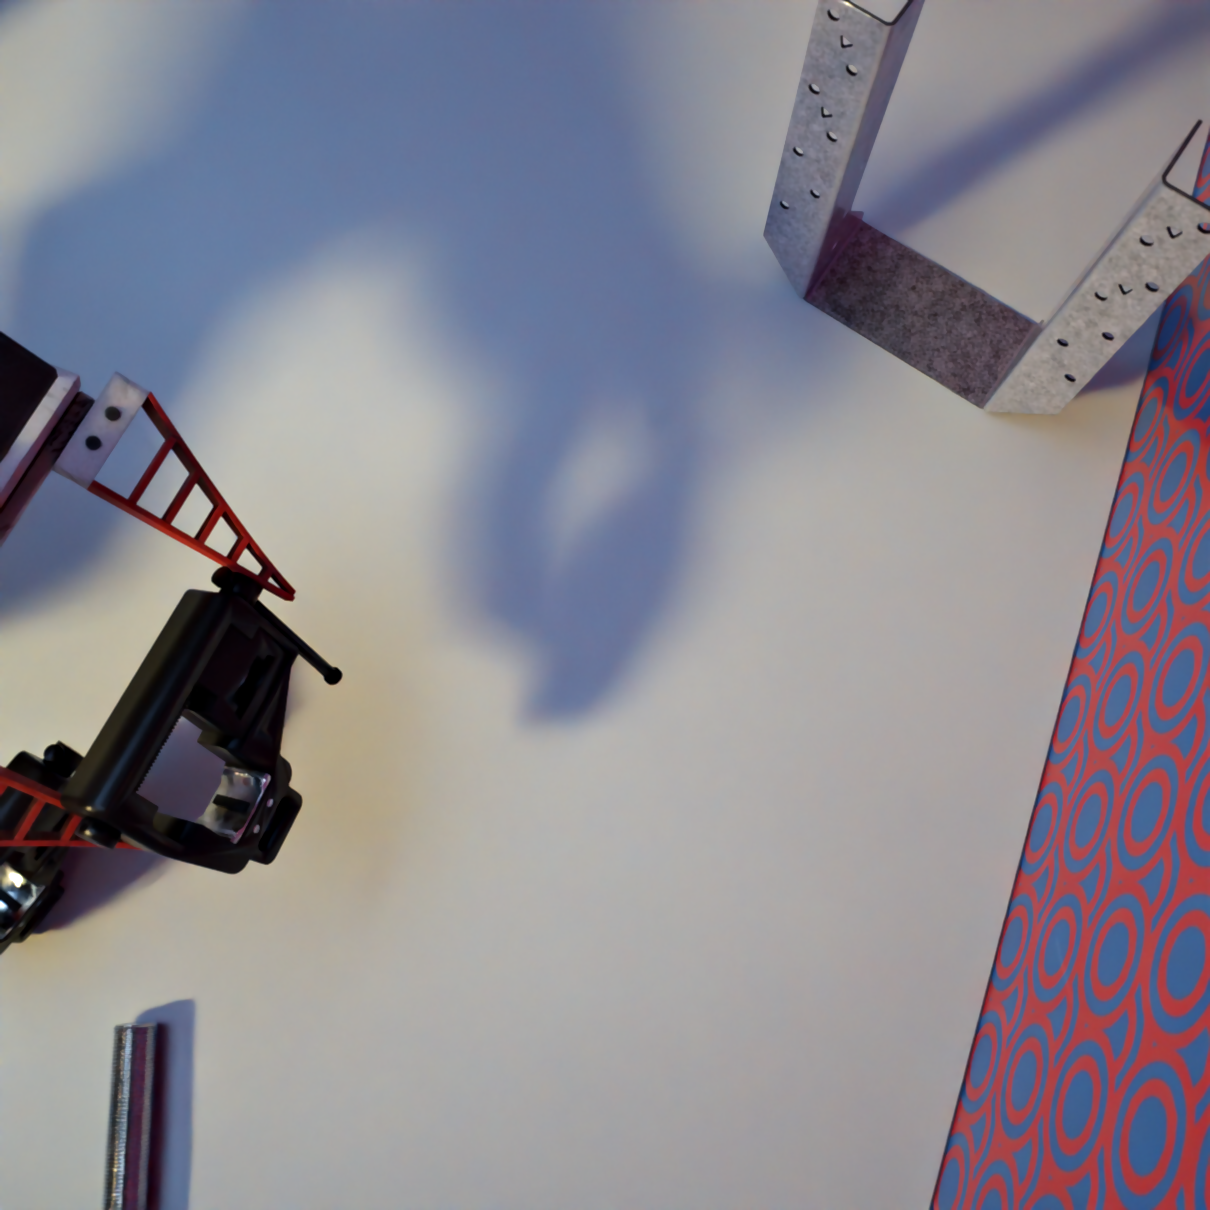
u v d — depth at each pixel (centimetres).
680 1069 48.5
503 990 49.2
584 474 54.8
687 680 52.4
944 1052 48.6
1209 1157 29.5
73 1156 47.6
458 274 57.3
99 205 58.2
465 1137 47.8
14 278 57.2
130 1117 46.3
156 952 49.6
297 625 53.0
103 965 49.4
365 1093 48.2
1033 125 59.4
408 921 49.9
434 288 57.1
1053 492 54.6
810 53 42.1
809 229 51.3
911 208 58.2
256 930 49.8
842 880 50.3
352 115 59.4
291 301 56.9
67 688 52.3
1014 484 54.7
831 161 46.5
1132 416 55.5
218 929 49.8
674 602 53.3
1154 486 49.9
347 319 56.7
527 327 56.6
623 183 58.5
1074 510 54.4
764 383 55.9
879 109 45.1
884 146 59.0
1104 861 41.9
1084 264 57.5
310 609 53.2
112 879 50.3
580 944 49.7
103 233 57.8
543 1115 48.0
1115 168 58.8
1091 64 60.2
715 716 52.0
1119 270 41.9
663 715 52.0
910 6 39.2
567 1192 47.3
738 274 57.3
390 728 51.9
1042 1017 42.7
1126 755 43.2
